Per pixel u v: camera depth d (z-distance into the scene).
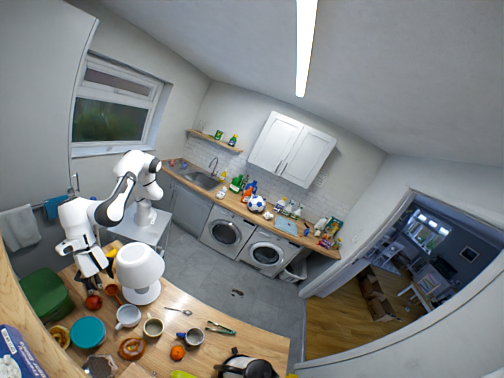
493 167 0.365
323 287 1.523
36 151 0.364
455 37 0.138
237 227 1.761
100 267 0.337
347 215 1.892
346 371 0.451
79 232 0.295
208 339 0.433
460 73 0.212
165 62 1.148
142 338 0.323
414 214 4.429
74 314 0.256
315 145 1.531
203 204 1.776
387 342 0.429
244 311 1.256
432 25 0.157
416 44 0.244
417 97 0.464
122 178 0.459
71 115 0.465
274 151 1.662
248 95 1.875
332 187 1.890
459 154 0.560
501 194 0.295
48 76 0.280
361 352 0.495
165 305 0.505
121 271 0.351
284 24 0.455
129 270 0.357
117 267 0.357
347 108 1.075
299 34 0.455
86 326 0.223
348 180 1.811
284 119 1.540
